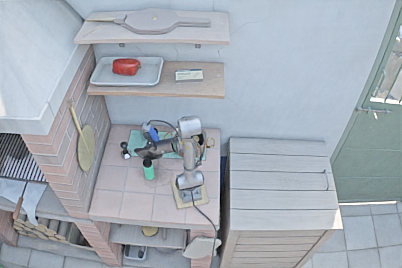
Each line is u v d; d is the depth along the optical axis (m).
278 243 1.629
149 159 1.486
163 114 1.713
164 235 1.766
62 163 1.143
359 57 1.347
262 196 1.565
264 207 1.525
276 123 1.721
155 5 1.230
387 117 1.628
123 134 1.730
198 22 1.137
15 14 0.937
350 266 2.058
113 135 1.724
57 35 1.107
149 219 1.410
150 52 1.413
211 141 1.709
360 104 1.571
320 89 1.518
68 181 1.214
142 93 1.304
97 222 1.563
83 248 2.005
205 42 1.106
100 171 1.570
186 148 1.216
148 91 1.303
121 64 1.327
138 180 1.544
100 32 1.135
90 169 1.457
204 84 1.335
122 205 1.452
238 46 1.367
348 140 1.797
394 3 1.102
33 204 1.481
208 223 1.405
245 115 1.688
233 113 1.682
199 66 1.414
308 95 1.554
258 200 1.550
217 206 1.461
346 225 2.286
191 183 1.387
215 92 1.305
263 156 1.725
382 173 2.072
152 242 1.759
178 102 1.642
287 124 1.722
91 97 1.428
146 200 1.474
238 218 1.487
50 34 1.074
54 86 1.026
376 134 1.760
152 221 1.411
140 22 1.132
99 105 1.554
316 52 1.355
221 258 1.873
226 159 1.985
